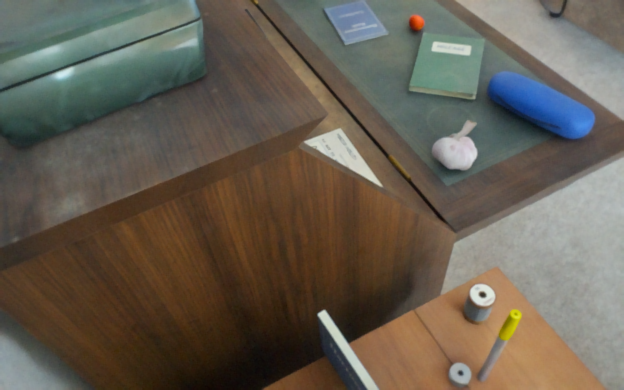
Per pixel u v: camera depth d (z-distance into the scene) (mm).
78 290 388
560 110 704
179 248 408
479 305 525
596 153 704
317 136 767
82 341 434
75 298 392
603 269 1414
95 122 387
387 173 709
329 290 581
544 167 695
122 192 339
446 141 685
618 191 1578
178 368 544
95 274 384
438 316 564
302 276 530
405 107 792
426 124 765
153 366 517
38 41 325
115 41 348
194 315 487
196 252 422
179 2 353
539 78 812
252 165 372
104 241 365
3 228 328
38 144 377
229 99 391
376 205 501
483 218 649
